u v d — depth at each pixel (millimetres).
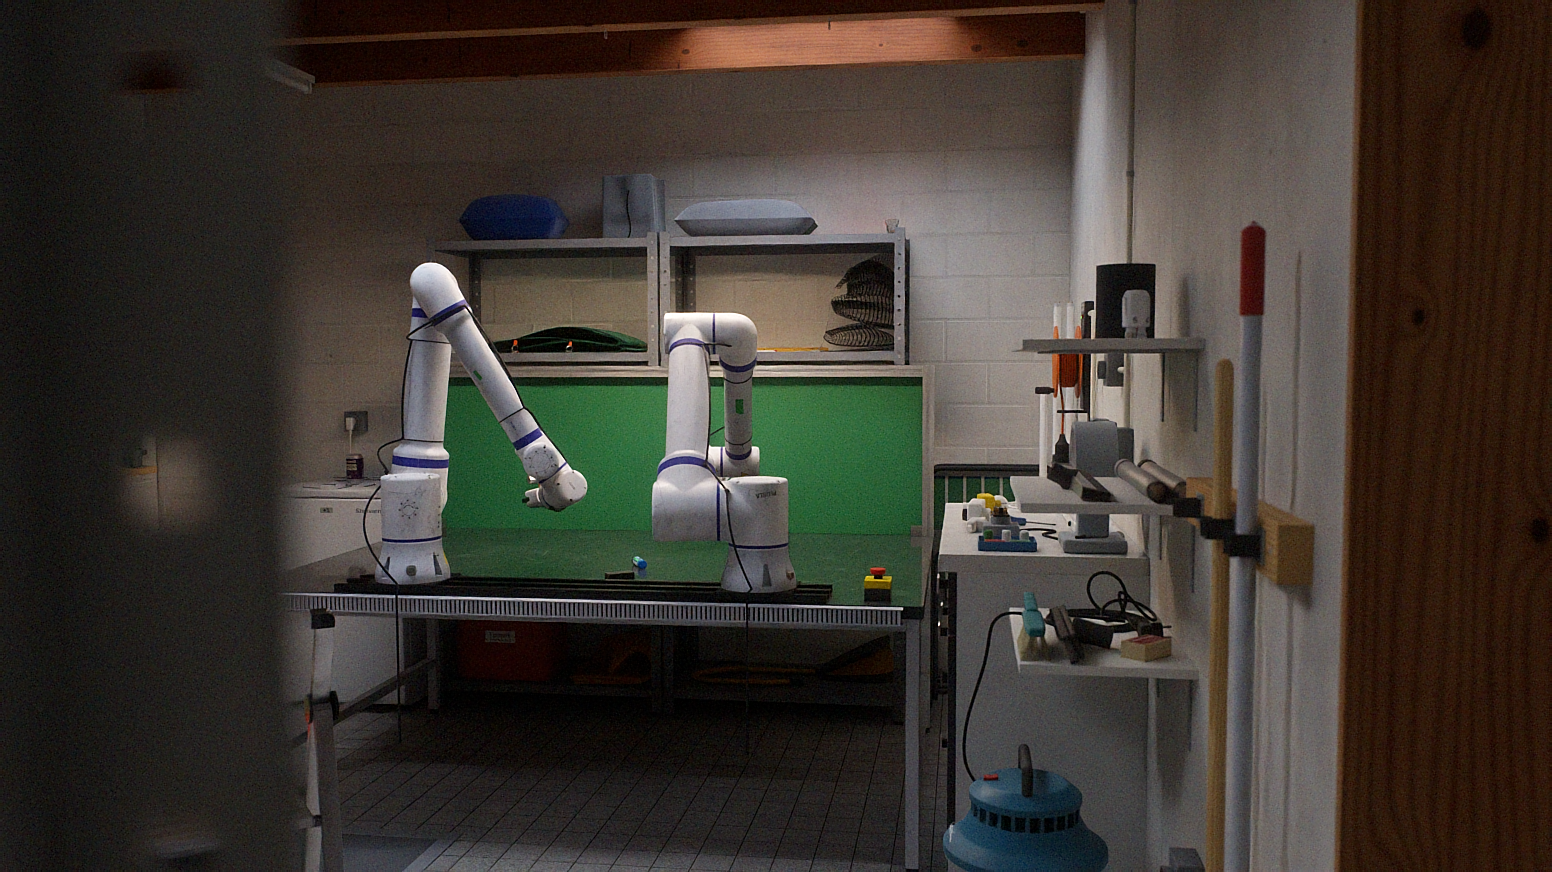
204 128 157
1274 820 1585
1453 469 1256
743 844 3404
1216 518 1636
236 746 162
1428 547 1264
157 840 2233
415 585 3311
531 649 4758
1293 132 1514
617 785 3882
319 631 2360
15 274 159
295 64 4610
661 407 4523
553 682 4747
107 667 164
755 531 3194
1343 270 1310
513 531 4549
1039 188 4763
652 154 4973
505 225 4835
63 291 161
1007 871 2270
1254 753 1696
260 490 159
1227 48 1901
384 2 3917
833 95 4853
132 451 162
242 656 161
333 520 4628
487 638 4780
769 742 4317
